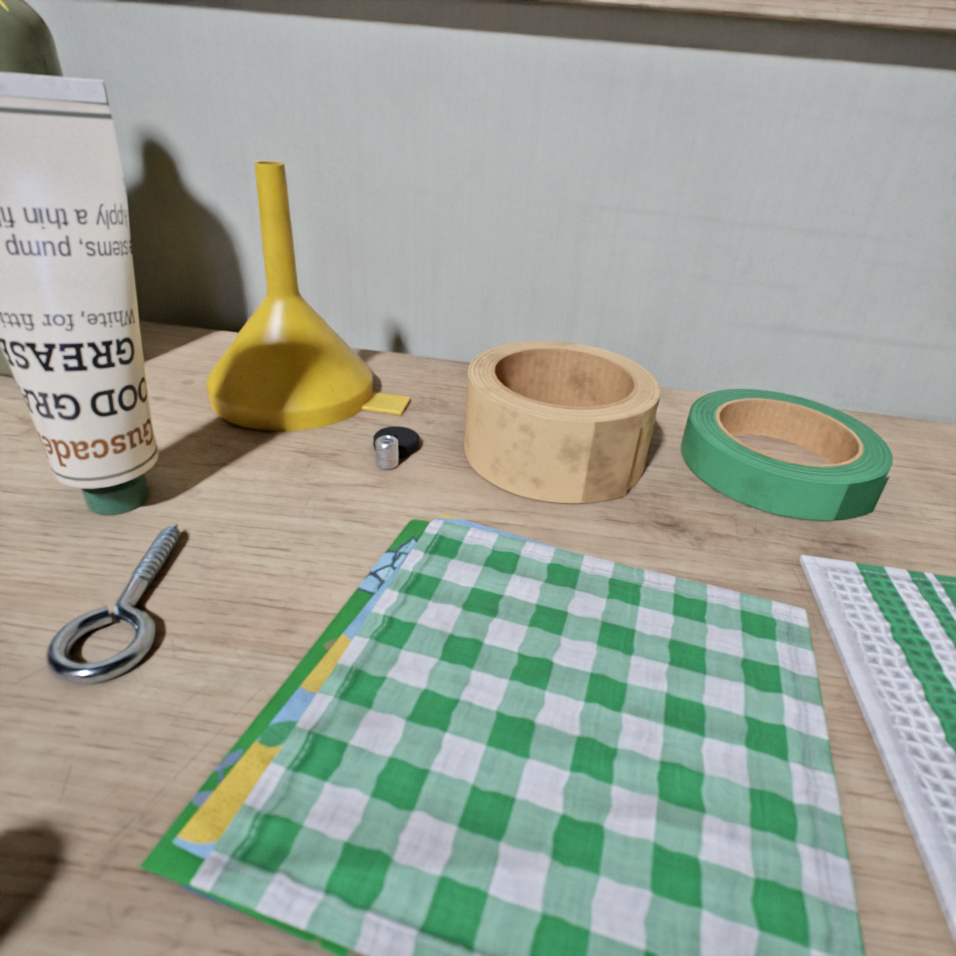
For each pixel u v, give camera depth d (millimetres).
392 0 394
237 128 444
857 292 442
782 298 451
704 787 194
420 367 458
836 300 447
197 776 189
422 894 163
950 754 212
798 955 158
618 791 191
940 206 409
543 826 180
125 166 468
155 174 468
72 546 270
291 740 197
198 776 189
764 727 214
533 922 159
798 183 413
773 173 412
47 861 167
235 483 318
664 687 225
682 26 380
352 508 308
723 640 246
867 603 273
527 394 387
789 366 475
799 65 382
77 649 225
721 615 258
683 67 390
